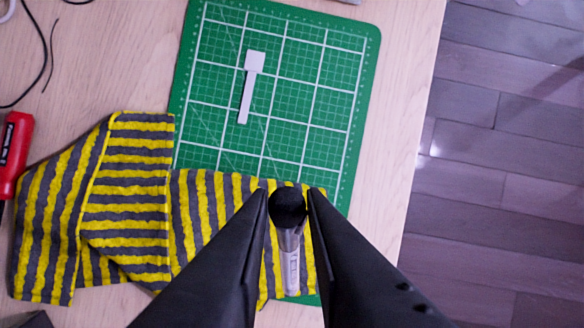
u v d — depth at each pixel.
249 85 0.469
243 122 0.468
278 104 0.475
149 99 0.465
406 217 1.255
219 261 0.086
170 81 0.467
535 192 1.292
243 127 0.472
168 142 0.460
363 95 0.484
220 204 0.450
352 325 0.063
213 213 0.451
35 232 0.440
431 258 1.263
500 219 1.282
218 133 0.469
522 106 1.287
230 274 0.080
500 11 1.278
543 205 1.295
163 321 0.062
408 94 0.492
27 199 0.430
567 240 1.303
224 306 0.068
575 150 1.304
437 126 1.262
